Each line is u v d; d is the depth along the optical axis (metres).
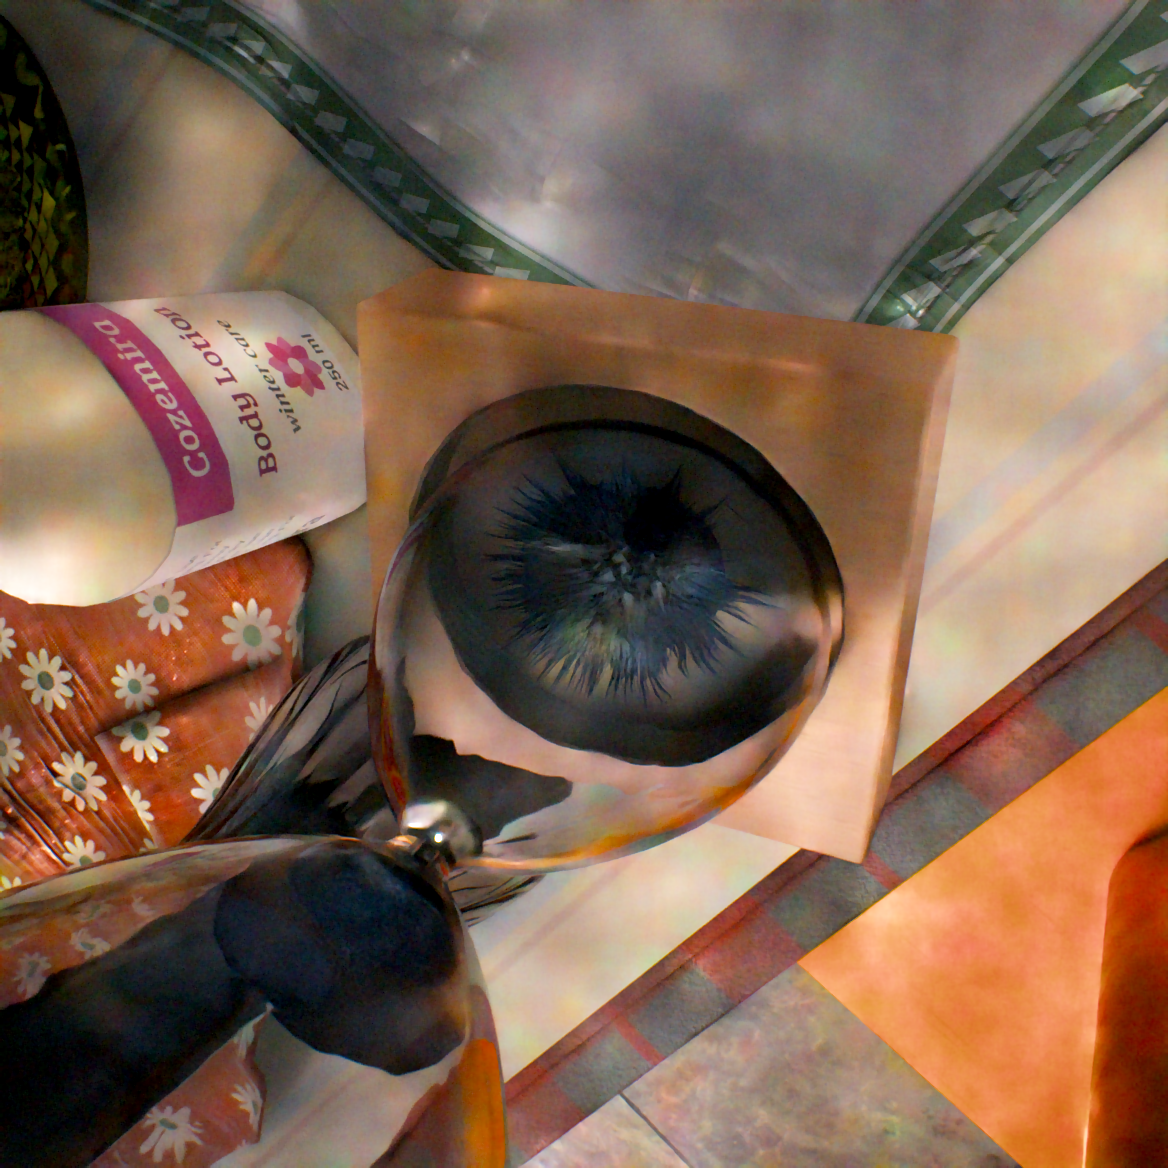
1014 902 1.116
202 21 0.342
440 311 0.182
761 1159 1.276
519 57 0.304
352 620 0.362
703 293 0.303
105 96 0.365
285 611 0.367
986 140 0.272
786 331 0.176
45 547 0.252
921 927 1.154
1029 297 0.276
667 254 0.305
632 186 0.306
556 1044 0.361
